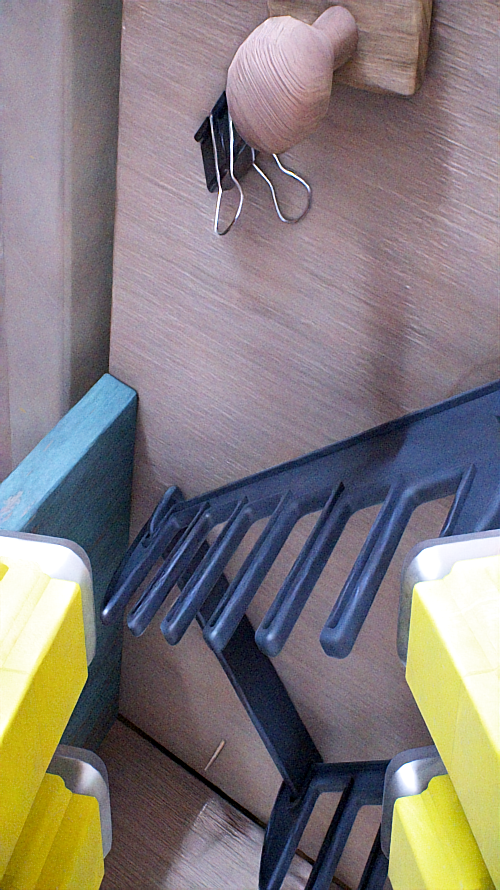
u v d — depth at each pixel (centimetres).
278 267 33.1
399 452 30.5
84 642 11.1
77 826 11.8
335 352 33.5
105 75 36.8
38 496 35.2
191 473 40.9
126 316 38.5
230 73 22.4
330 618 24.4
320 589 39.9
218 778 51.9
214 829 51.1
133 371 39.8
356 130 29.0
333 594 39.6
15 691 9.3
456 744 9.8
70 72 34.6
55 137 36.0
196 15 30.1
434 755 12.5
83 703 47.8
